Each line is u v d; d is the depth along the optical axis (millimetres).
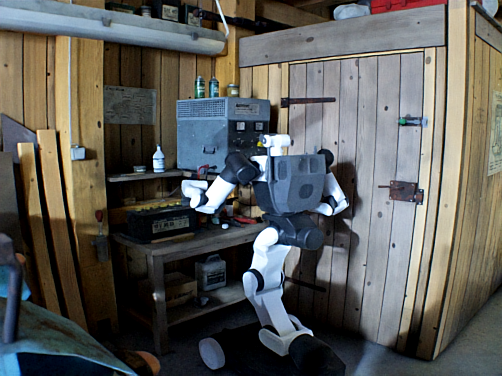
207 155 2416
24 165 1959
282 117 2594
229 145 2302
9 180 1864
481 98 1988
